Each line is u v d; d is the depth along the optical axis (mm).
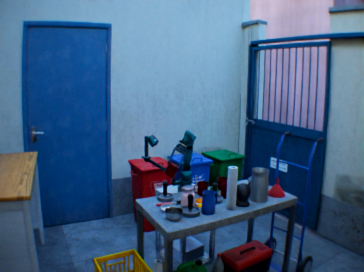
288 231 2179
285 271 2211
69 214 3404
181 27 3830
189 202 1821
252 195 2051
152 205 1952
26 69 2942
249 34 4219
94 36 3281
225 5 4128
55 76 3122
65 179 3332
